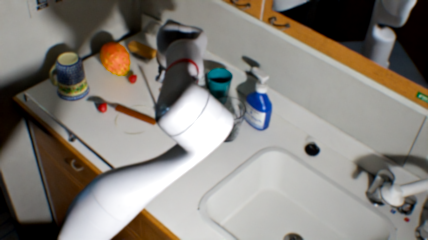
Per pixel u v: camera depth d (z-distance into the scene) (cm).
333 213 128.0
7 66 140.2
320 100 129.7
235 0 113.0
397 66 92.8
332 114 129.2
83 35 155.4
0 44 134.8
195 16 147.8
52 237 197.2
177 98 76.0
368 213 120.5
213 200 122.2
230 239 112.3
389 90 97.0
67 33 150.3
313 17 100.8
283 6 104.8
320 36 102.3
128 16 165.6
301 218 131.7
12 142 156.2
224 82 143.9
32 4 135.4
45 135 145.9
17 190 168.9
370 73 98.2
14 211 174.5
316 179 127.7
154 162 82.7
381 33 91.8
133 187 80.4
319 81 126.8
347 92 122.3
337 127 130.2
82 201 81.9
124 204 80.4
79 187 147.3
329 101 127.8
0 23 131.5
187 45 96.8
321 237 127.8
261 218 131.2
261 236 127.2
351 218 124.6
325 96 127.9
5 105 146.8
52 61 151.5
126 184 80.6
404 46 89.8
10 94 146.1
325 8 97.7
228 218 130.6
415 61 89.7
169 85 81.6
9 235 208.9
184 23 152.9
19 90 147.8
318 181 127.5
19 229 183.9
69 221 82.1
